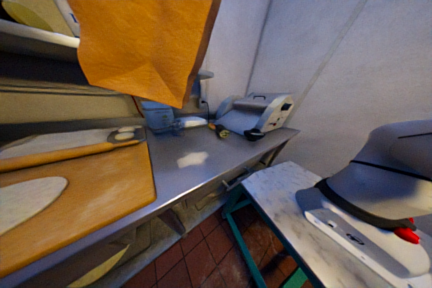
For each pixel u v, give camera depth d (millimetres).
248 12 703
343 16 534
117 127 603
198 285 483
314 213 264
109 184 220
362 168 204
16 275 117
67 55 341
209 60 732
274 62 849
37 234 139
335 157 735
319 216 255
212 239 643
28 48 299
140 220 182
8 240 132
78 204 178
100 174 246
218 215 777
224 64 817
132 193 203
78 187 210
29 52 331
